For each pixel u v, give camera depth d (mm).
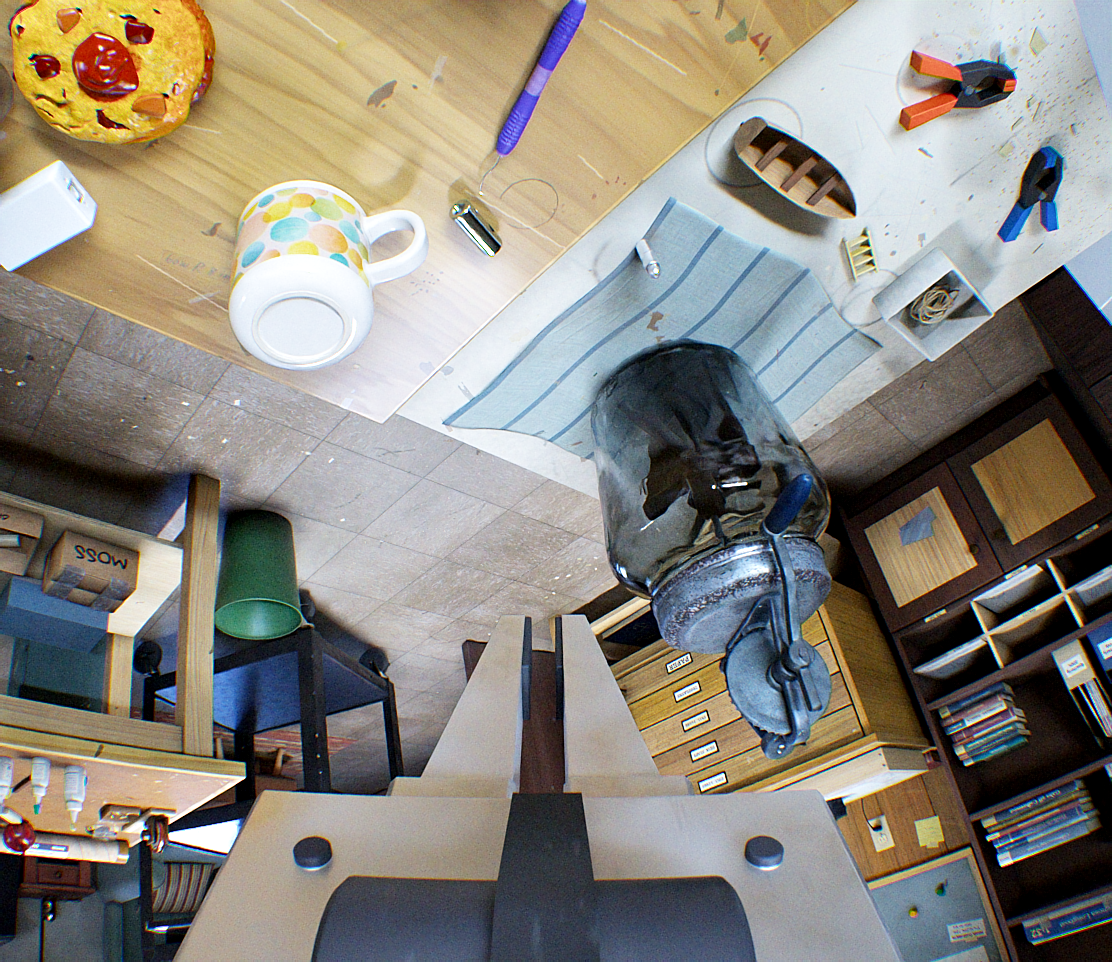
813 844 116
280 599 1891
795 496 479
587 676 197
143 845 2088
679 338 656
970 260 637
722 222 562
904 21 442
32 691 1926
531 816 117
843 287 641
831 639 2088
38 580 1767
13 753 1206
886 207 574
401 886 90
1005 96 484
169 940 1984
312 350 449
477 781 147
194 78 360
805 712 509
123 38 328
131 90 349
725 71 438
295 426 1795
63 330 1414
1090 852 1937
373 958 78
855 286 642
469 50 402
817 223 577
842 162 532
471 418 688
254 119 407
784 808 125
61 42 320
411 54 397
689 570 547
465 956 79
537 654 3111
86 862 3366
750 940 81
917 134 519
